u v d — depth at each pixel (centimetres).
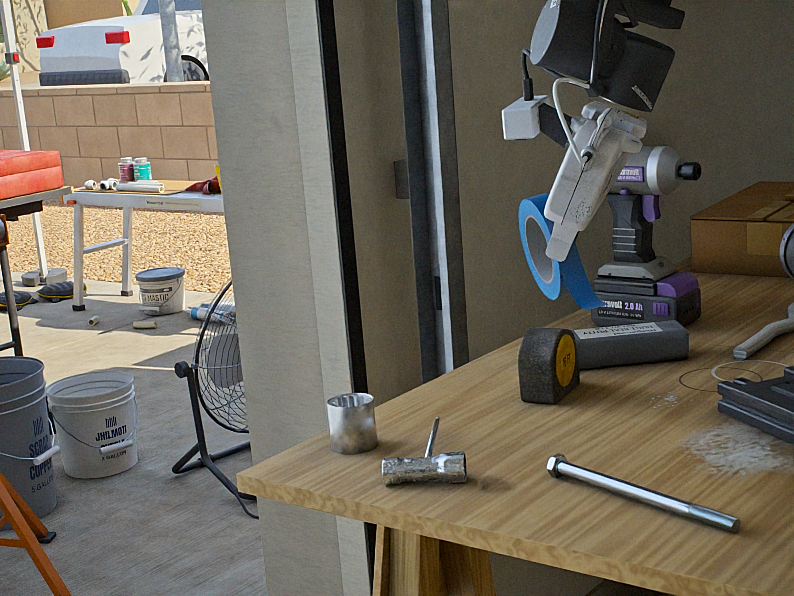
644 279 152.0
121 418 343.4
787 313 155.8
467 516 104.1
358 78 164.4
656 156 148.5
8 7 576.3
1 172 340.3
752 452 112.3
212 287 563.0
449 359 168.8
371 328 170.7
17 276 625.0
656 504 101.9
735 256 176.5
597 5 102.1
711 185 220.6
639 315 153.1
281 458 120.7
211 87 172.7
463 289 168.7
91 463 342.2
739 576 90.1
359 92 164.8
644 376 136.2
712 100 216.9
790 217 172.3
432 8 157.7
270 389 179.5
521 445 119.0
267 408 180.8
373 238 169.4
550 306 206.9
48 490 320.9
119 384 357.1
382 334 172.6
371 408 120.5
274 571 188.0
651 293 151.5
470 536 102.3
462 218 185.3
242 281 177.8
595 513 102.6
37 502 317.1
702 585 90.3
